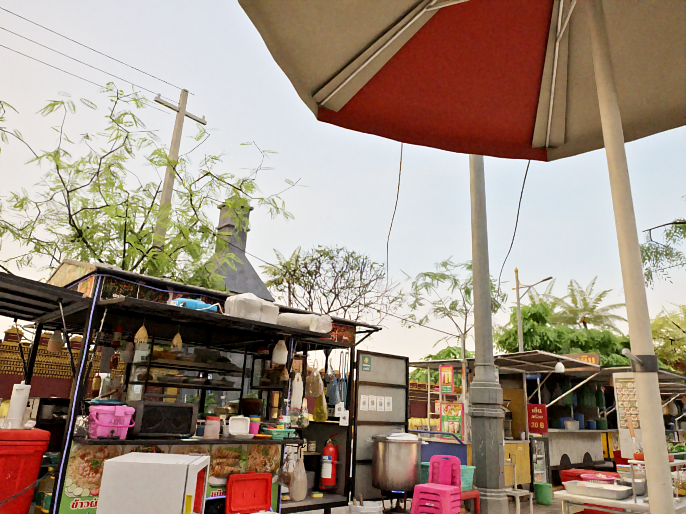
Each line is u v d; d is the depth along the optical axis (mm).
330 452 4750
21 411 3233
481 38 1710
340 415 4769
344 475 4736
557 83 1876
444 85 1866
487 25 1671
